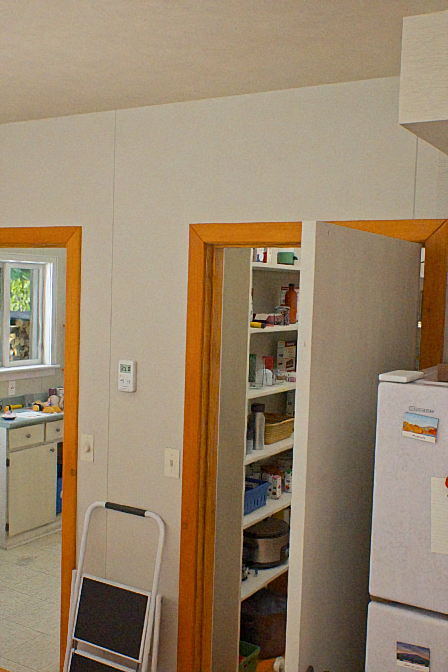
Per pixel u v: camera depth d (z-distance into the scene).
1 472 5.227
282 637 3.840
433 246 2.322
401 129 2.375
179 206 2.826
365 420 2.014
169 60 2.291
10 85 2.643
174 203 2.837
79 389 3.124
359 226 2.444
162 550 2.889
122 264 2.979
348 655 2.016
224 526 3.446
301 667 1.749
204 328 2.791
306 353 1.690
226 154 2.710
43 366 6.037
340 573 1.927
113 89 2.654
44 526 5.564
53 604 4.376
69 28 2.030
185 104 2.793
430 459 1.578
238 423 3.384
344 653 1.989
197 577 2.857
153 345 2.916
